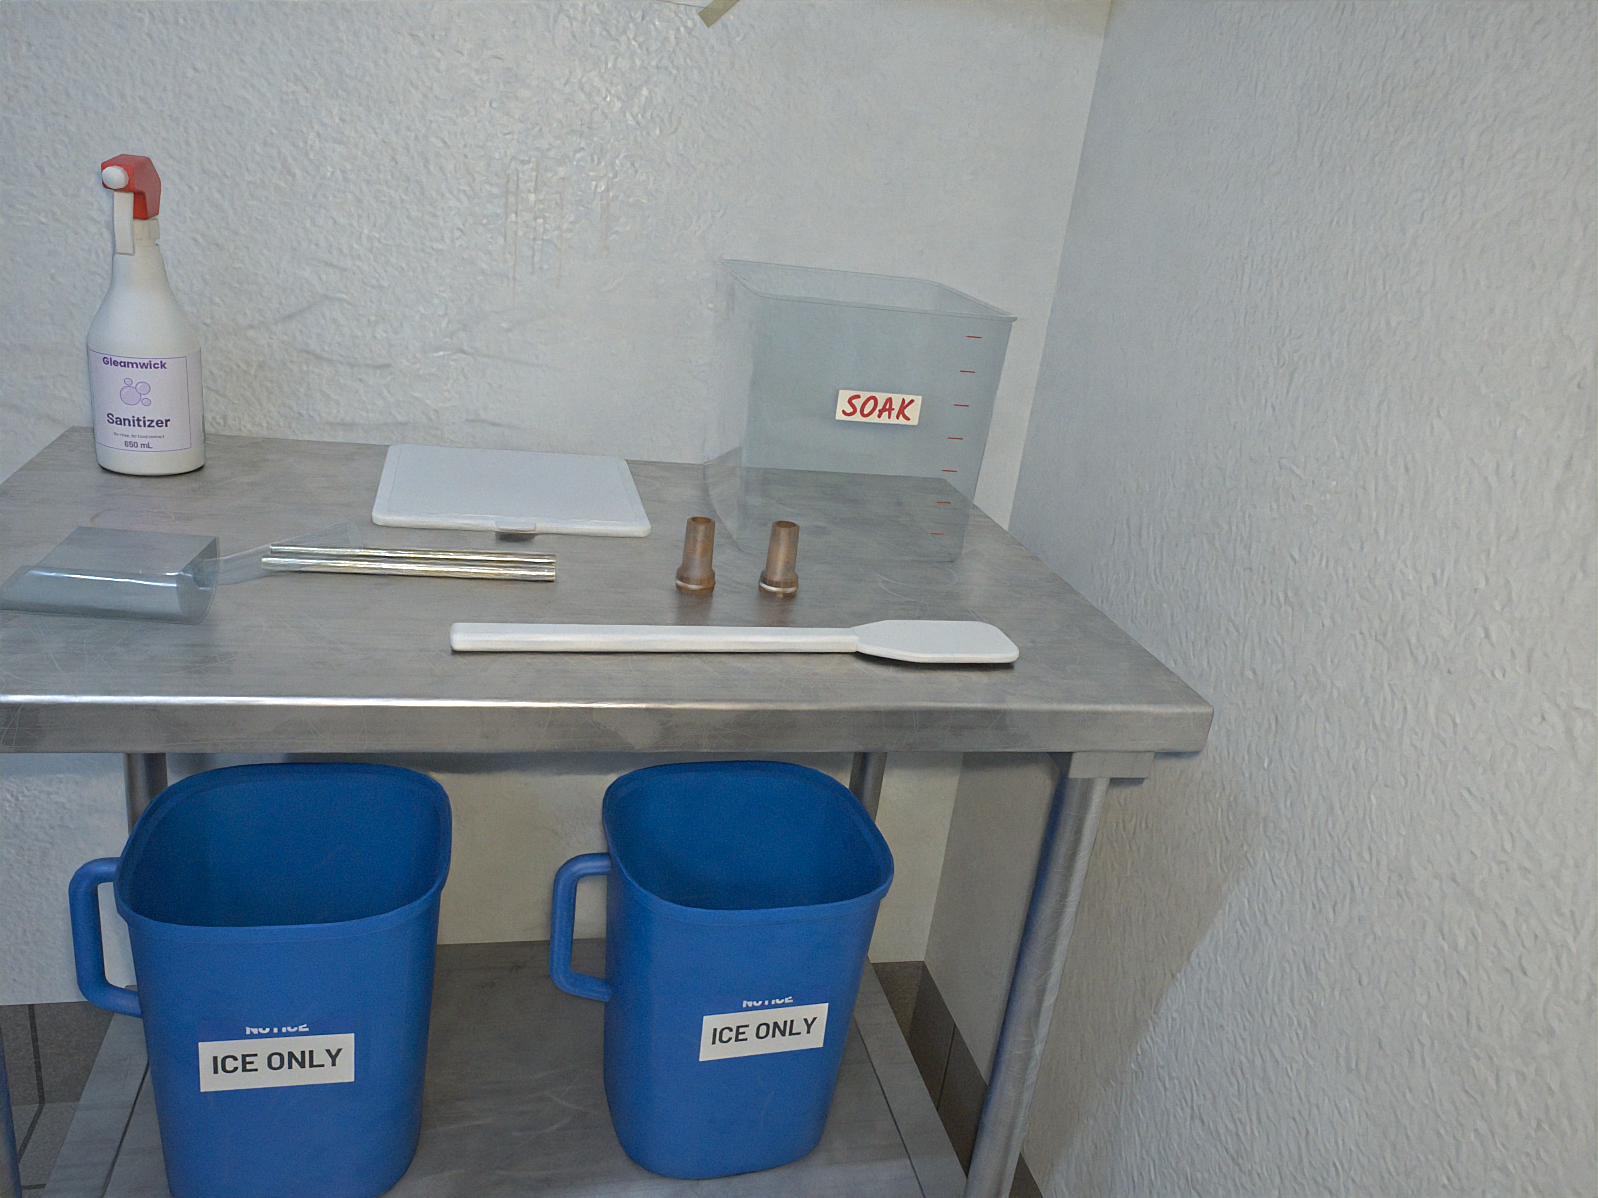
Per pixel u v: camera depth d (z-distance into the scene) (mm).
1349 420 935
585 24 1205
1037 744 890
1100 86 1326
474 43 1190
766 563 1017
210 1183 1089
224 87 1157
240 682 761
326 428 1293
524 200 1253
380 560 949
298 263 1228
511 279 1279
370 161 1208
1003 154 1345
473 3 1177
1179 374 1161
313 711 757
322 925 991
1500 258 802
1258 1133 1016
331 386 1278
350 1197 1130
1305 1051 963
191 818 1171
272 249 1218
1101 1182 1258
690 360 1353
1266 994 1011
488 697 785
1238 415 1070
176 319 1081
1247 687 1046
